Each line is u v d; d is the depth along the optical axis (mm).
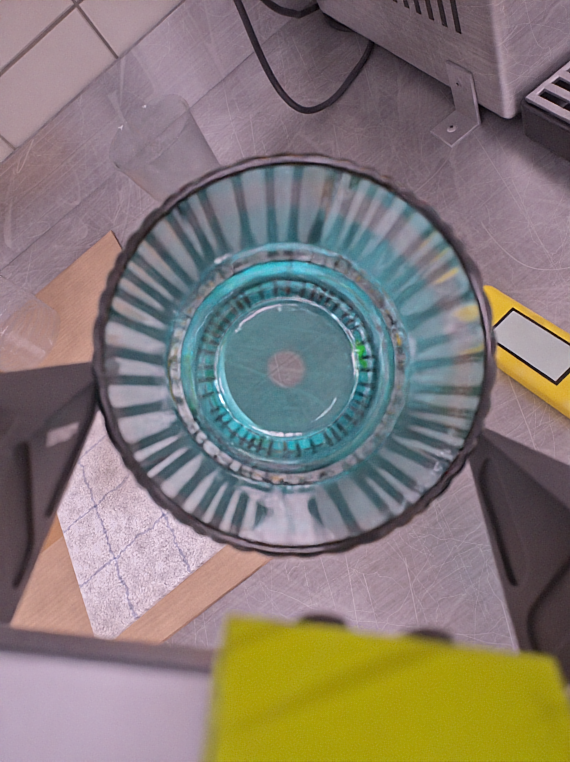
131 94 630
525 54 390
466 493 344
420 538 344
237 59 657
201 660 68
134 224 619
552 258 385
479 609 315
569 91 426
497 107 426
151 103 646
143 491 441
